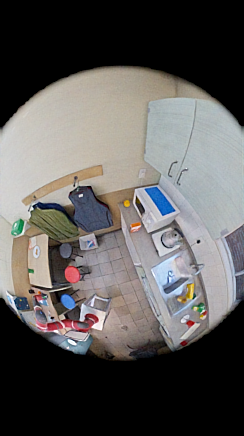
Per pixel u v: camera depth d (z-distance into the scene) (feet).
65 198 2.545
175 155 1.166
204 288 1.252
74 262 4.696
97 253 5.177
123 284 4.024
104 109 0.866
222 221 0.629
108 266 4.702
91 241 5.474
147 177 3.030
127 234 3.912
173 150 1.147
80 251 5.189
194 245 2.139
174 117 0.632
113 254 5.162
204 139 0.472
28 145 0.669
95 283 3.998
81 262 4.748
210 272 1.262
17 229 1.615
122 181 2.861
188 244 2.414
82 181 2.328
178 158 1.135
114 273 4.446
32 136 0.573
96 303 3.136
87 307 1.877
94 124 1.142
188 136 0.688
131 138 1.690
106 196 3.196
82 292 3.510
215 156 0.464
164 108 0.616
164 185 3.126
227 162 0.324
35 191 1.695
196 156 0.771
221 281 0.677
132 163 2.378
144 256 2.469
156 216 2.320
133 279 4.200
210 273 1.249
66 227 3.027
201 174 0.829
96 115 0.956
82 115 0.842
